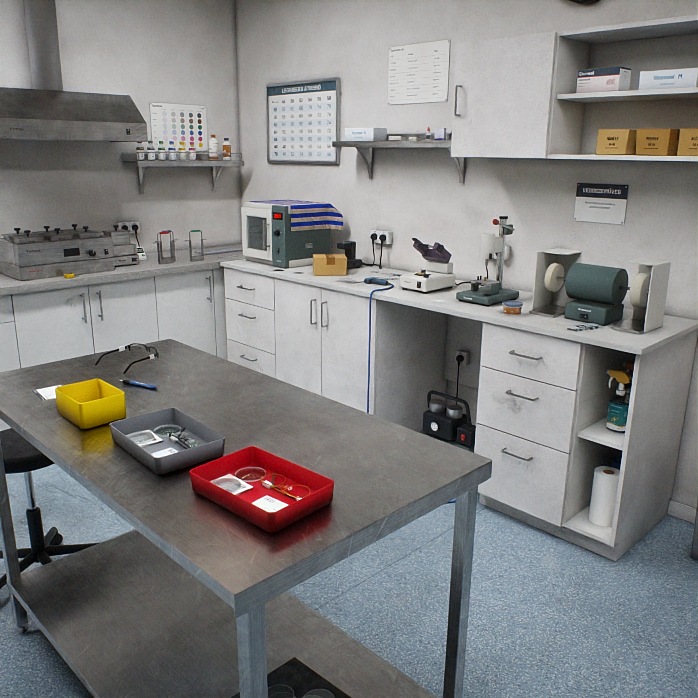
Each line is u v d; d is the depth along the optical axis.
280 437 1.612
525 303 3.071
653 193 2.836
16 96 3.427
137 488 1.358
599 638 2.248
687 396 2.879
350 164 4.070
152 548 2.387
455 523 1.531
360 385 3.469
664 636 2.258
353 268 3.964
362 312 3.357
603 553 2.715
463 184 3.515
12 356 3.444
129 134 3.748
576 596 2.466
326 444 1.576
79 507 3.049
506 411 2.845
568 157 2.773
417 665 2.123
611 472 2.737
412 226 3.815
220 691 1.751
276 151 4.521
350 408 1.802
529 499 2.845
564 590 2.500
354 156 4.034
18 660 2.117
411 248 3.851
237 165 4.601
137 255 4.009
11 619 2.305
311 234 4.009
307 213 3.945
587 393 2.650
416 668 2.111
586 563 2.669
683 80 2.452
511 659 2.152
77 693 1.991
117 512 1.315
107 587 2.167
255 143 4.684
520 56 2.820
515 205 3.319
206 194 4.716
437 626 2.303
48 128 3.449
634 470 2.604
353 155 4.038
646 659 2.153
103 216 4.229
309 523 1.237
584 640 2.239
